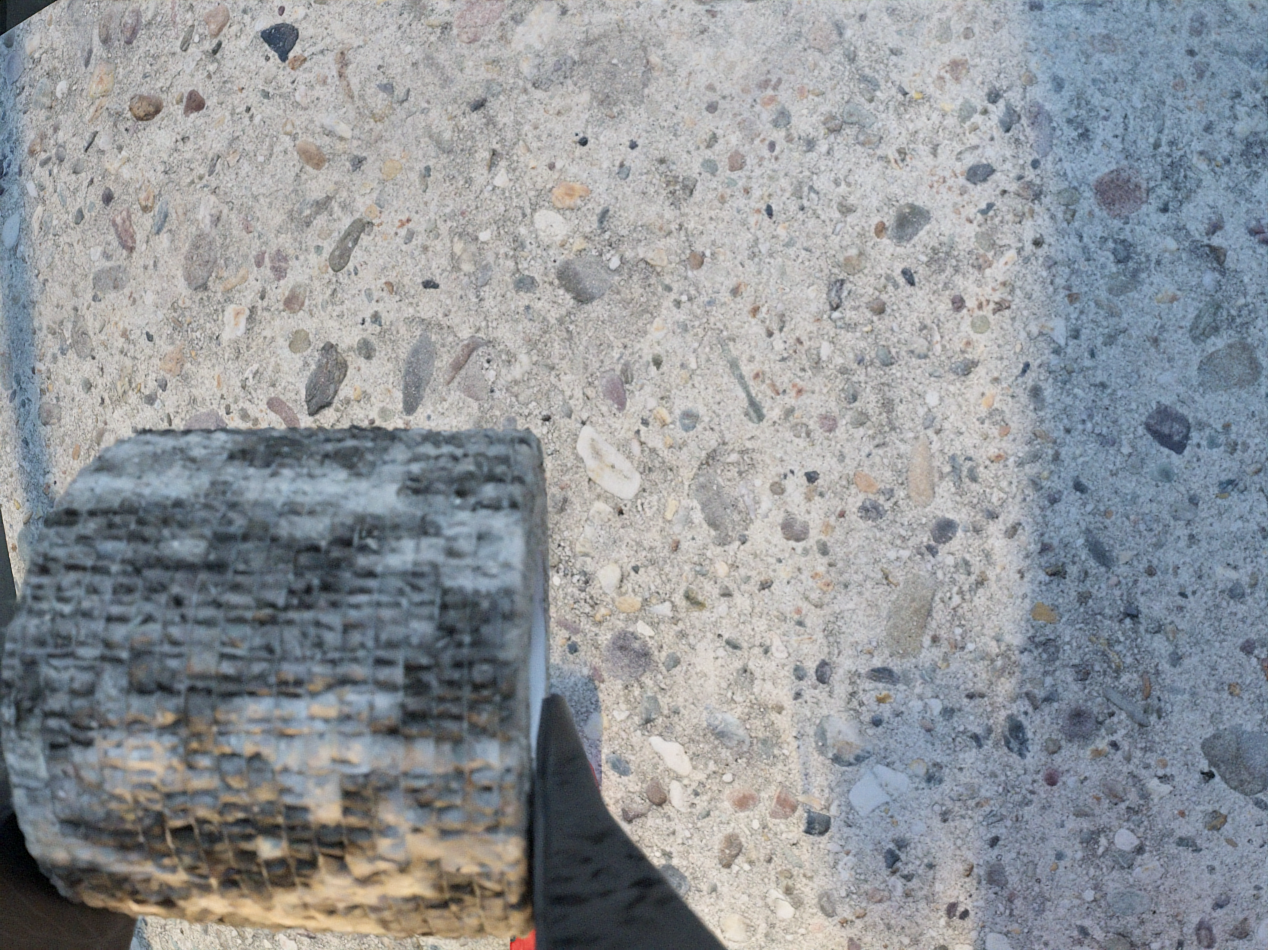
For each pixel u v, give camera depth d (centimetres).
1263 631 24.2
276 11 31.9
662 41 27.8
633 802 30.8
